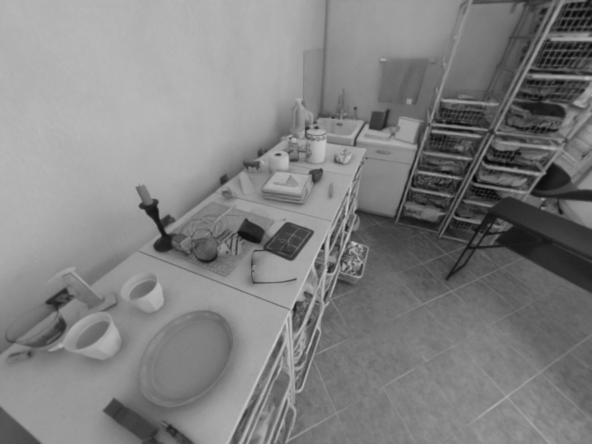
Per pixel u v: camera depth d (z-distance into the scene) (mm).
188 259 790
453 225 2321
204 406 479
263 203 1064
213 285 712
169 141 980
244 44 1265
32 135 605
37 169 628
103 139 755
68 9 612
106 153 772
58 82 626
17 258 633
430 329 1643
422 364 1467
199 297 680
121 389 502
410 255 2200
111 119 763
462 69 2063
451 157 1949
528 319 1700
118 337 560
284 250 825
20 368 534
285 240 811
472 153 1960
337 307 1778
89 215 769
